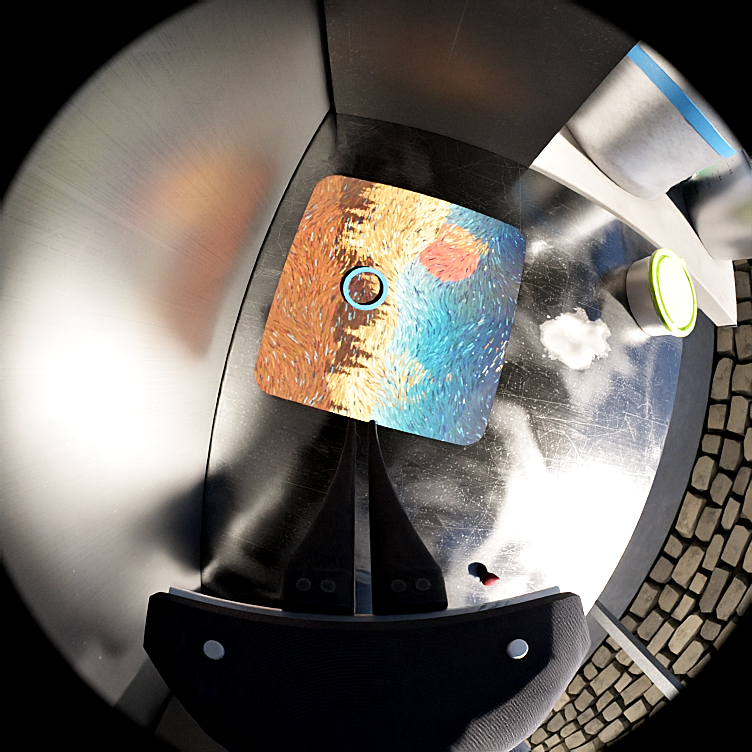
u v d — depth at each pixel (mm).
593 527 396
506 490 384
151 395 215
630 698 681
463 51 188
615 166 336
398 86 274
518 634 57
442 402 373
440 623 62
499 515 385
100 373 146
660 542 1280
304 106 273
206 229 223
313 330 362
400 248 363
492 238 368
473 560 387
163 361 223
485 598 392
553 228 373
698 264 393
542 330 377
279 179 317
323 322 362
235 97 158
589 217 375
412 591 75
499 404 378
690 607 788
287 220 355
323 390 365
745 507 723
